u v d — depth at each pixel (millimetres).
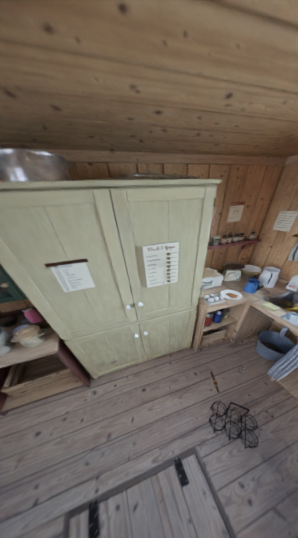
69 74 354
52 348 987
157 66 346
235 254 1729
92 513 837
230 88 426
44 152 585
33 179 604
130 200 658
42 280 747
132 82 387
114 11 242
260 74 383
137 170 993
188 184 696
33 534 792
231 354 1649
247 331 1704
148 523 805
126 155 915
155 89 416
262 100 487
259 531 772
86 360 1226
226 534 769
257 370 1485
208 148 929
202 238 890
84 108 482
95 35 275
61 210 608
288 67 366
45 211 595
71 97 430
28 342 961
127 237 748
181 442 1068
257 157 1162
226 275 1606
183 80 389
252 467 955
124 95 433
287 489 878
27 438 1123
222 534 770
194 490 890
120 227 710
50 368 1507
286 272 1514
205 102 483
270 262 1632
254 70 369
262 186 1339
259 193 1370
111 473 959
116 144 792
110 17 250
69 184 558
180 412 1219
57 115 512
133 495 884
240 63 348
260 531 772
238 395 1305
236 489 886
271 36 292
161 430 1129
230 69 363
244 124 643
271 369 1302
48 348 988
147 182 632
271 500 849
